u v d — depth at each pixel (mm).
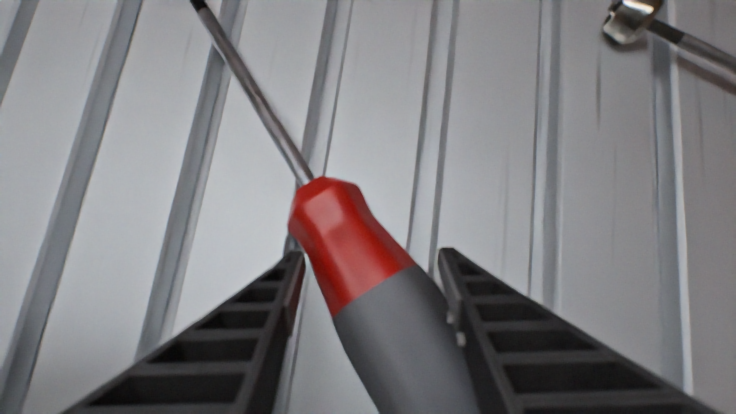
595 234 141
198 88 155
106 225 143
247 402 70
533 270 150
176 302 149
